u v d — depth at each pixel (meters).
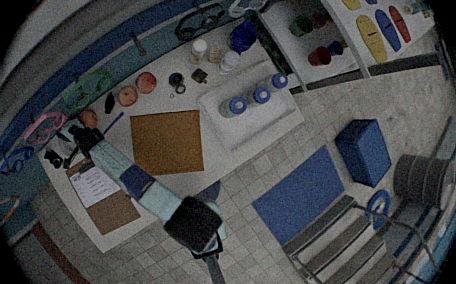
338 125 2.037
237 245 1.886
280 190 1.931
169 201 0.450
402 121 2.341
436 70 2.680
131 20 0.409
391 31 0.577
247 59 0.888
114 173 0.477
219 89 0.863
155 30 0.564
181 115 0.836
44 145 0.713
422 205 2.125
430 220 1.821
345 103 2.042
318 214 2.064
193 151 0.860
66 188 0.746
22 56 0.214
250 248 1.921
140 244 1.676
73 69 0.400
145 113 0.812
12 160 0.513
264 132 0.901
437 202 1.613
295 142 1.929
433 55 0.304
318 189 2.033
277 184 1.918
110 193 0.796
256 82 0.903
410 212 2.217
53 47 0.245
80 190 0.761
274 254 1.992
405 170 2.168
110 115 0.777
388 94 2.225
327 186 2.060
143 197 0.449
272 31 0.863
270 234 1.956
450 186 1.669
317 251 1.921
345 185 2.128
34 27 0.187
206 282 1.851
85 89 0.605
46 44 0.240
